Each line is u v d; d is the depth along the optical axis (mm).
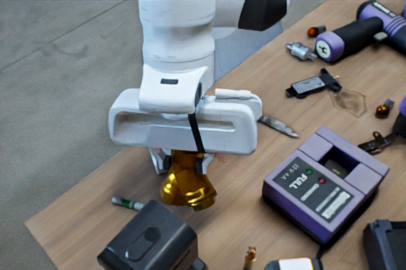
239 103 534
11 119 1970
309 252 620
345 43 836
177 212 675
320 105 796
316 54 886
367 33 850
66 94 2050
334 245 624
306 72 854
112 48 2245
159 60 485
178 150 602
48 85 2098
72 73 2142
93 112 1964
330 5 988
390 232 577
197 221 663
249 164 724
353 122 766
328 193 611
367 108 784
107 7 2483
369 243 597
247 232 646
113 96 2020
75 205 695
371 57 869
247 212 667
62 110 1985
